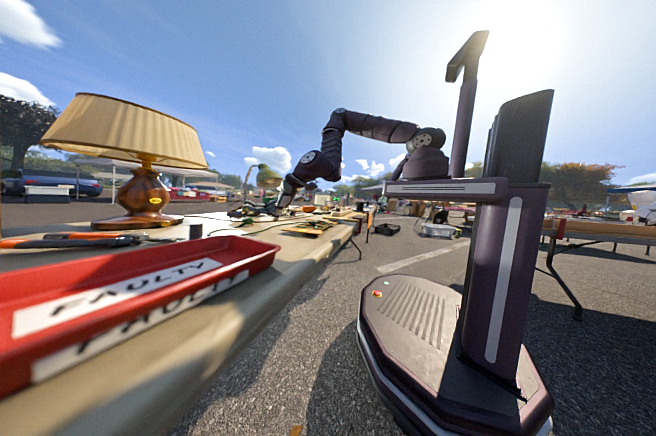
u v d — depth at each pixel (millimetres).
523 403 324
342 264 1334
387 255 1621
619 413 442
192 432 361
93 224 330
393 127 435
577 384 510
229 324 117
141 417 70
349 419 398
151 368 85
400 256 1614
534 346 643
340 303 836
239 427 373
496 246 374
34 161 28946
